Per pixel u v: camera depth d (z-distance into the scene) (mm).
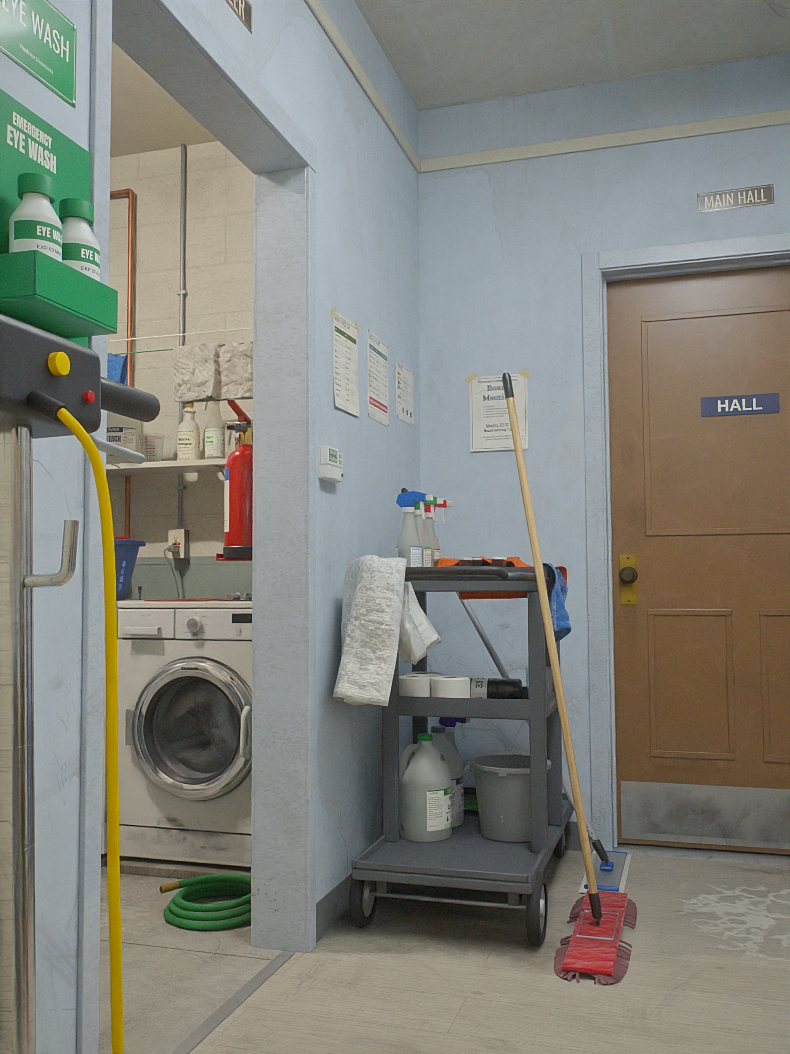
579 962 2302
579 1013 2086
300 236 2560
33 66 1489
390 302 3291
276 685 2505
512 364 3530
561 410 3468
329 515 2681
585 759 3372
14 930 790
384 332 3217
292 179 2577
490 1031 2005
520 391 3515
